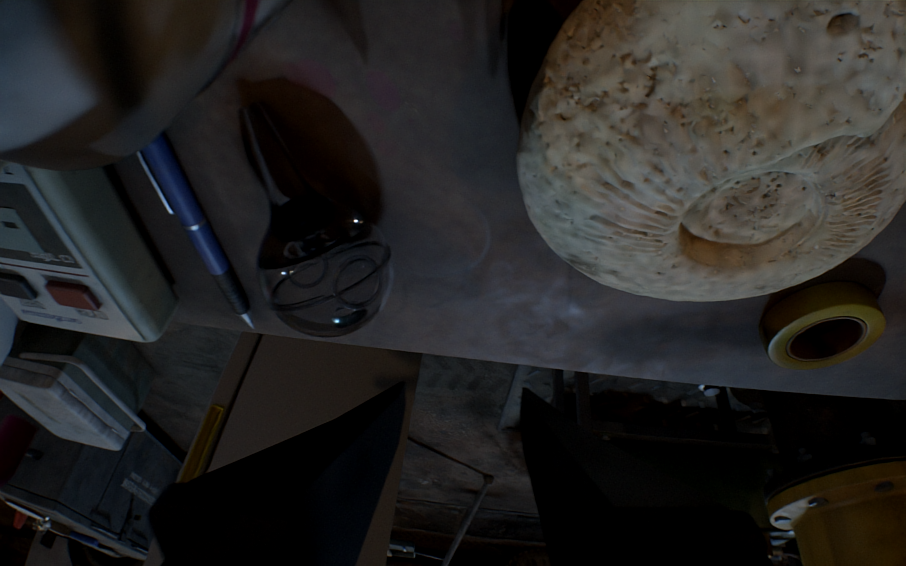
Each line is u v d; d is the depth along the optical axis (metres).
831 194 0.125
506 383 1.838
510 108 0.159
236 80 0.159
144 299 0.219
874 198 0.125
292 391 1.085
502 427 2.133
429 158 0.177
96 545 2.246
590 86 0.112
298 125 0.171
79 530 2.108
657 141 0.112
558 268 0.215
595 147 0.122
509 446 2.302
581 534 0.098
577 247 0.157
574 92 0.115
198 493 0.080
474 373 1.804
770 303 0.219
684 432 0.942
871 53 0.084
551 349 0.265
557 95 0.119
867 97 0.089
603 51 0.106
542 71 0.122
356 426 0.116
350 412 0.126
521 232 0.201
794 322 0.206
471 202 0.191
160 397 2.313
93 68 0.056
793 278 0.156
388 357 1.241
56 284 0.197
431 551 4.460
